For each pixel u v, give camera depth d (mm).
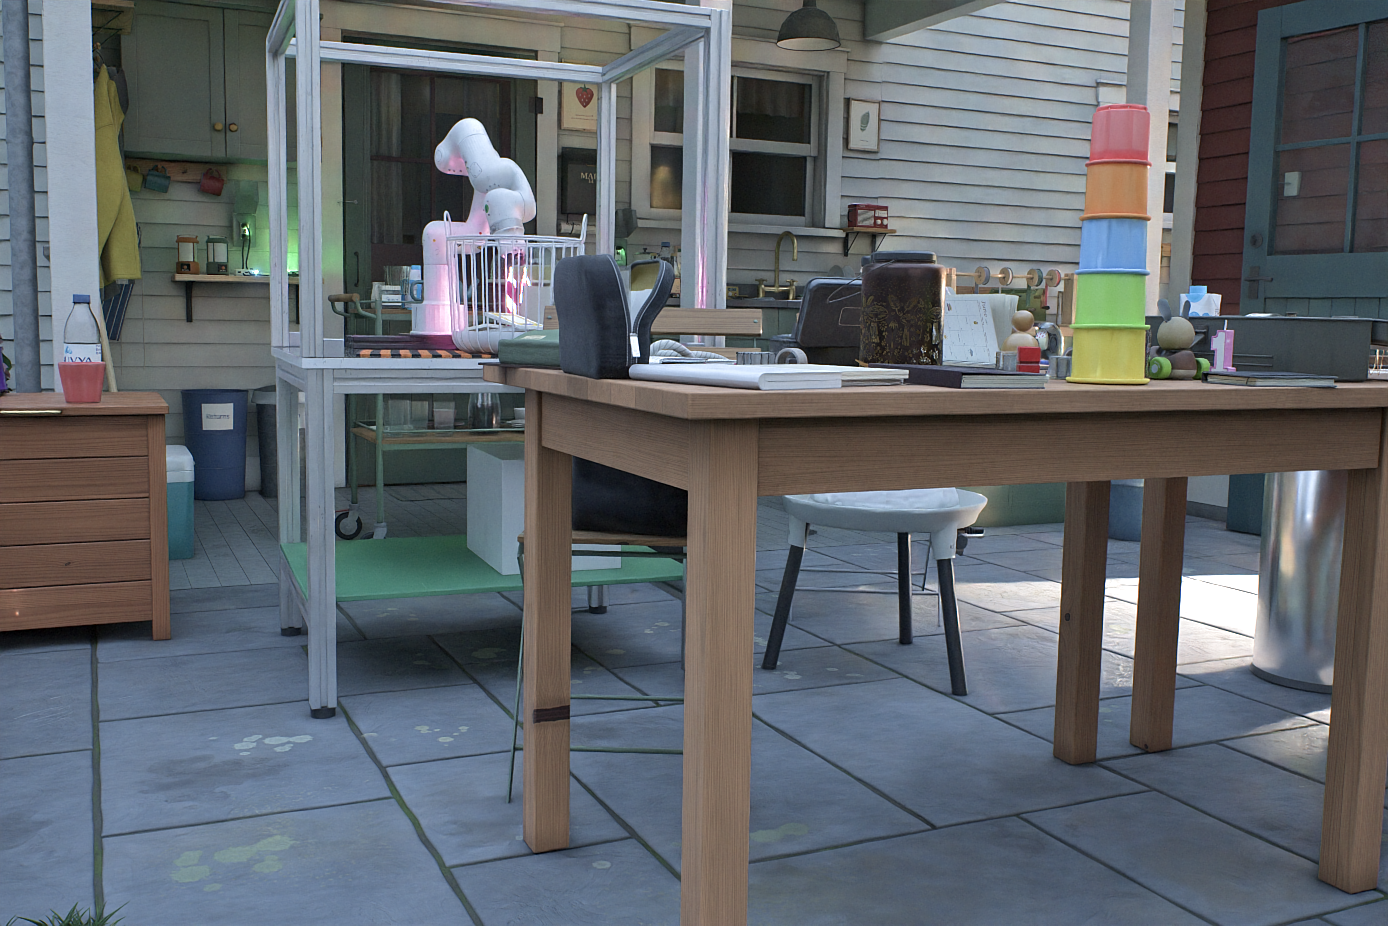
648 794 2232
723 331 2511
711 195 2798
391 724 2583
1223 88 5442
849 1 6885
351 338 3169
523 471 2884
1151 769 2407
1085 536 2372
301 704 2704
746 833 1439
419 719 2618
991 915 1802
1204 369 1814
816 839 2053
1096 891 1883
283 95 3142
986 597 3884
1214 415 1681
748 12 6645
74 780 2247
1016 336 1938
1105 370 1617
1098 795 2268
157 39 5280
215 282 5704
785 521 5262
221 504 5432
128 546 3148
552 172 6259
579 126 6312
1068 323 5310
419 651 3142
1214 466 1691
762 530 5030
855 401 1381
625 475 2173
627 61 3273
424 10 5919
